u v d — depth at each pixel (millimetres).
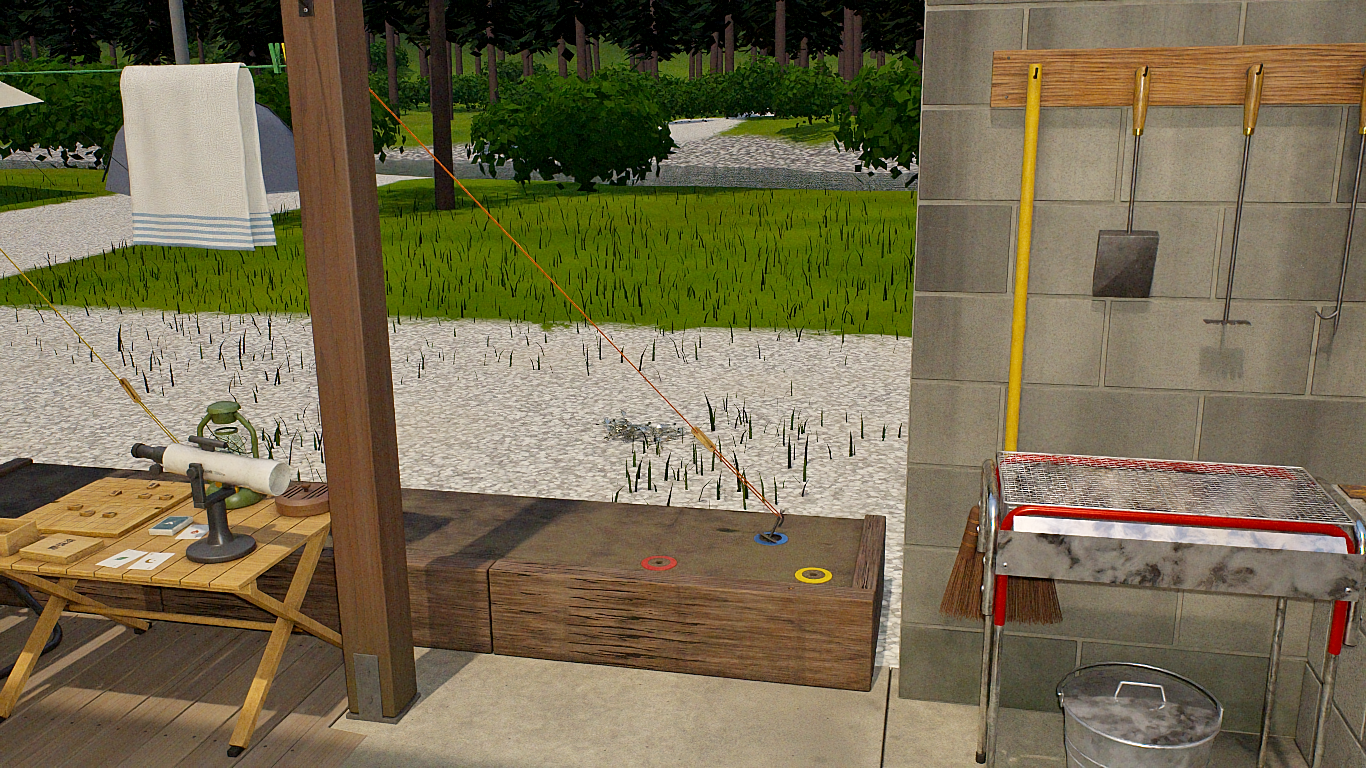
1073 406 2414
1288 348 2291
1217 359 2326
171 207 2494
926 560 2573
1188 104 2199
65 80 26573
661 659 2806
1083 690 2183
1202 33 2183
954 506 2527
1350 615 1882
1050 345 2393
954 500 2523
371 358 2408
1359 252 2218
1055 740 2497
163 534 2586
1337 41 2136
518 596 2851
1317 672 2353
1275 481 2057
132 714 2633
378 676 2570
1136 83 2173
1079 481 2068
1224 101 2183
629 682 2767
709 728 2561
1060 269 2350
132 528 2619
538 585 2830
